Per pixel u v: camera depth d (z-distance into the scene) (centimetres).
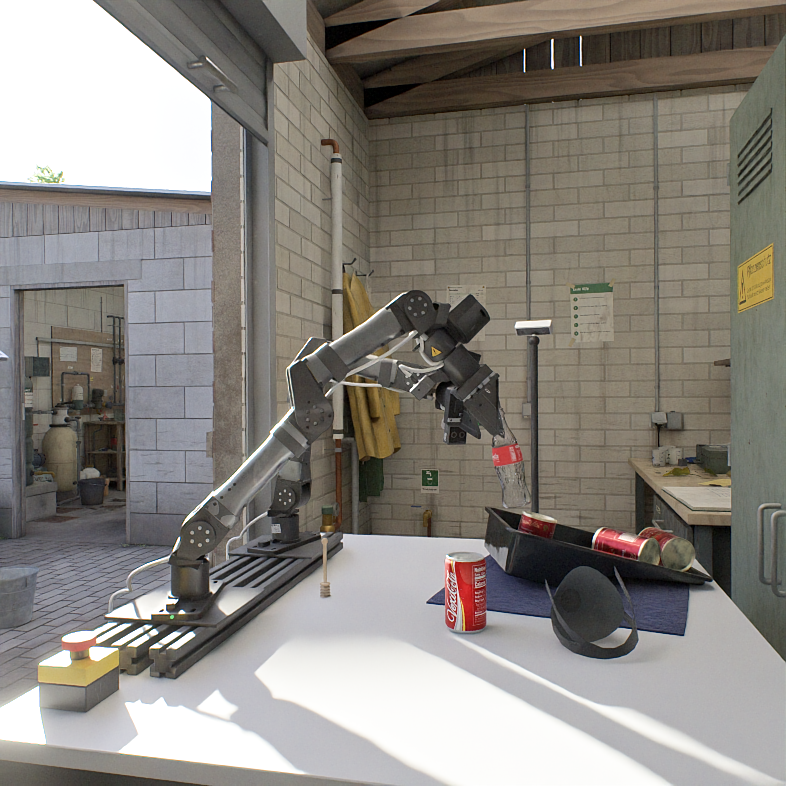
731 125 184.3
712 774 70.3
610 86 348.9
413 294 117.9
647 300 353.1
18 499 581.0
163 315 546.2
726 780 69.2
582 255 360.0
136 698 88.6
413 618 119.0
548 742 76.9
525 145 363.7
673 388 350.5
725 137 344.3
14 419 577.3
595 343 358.8
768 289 153.2
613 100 356.1
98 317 894.5
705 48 348.0
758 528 146.9
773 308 150.0
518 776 70.2
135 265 551.0
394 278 382.0
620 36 356.9
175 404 544.4
